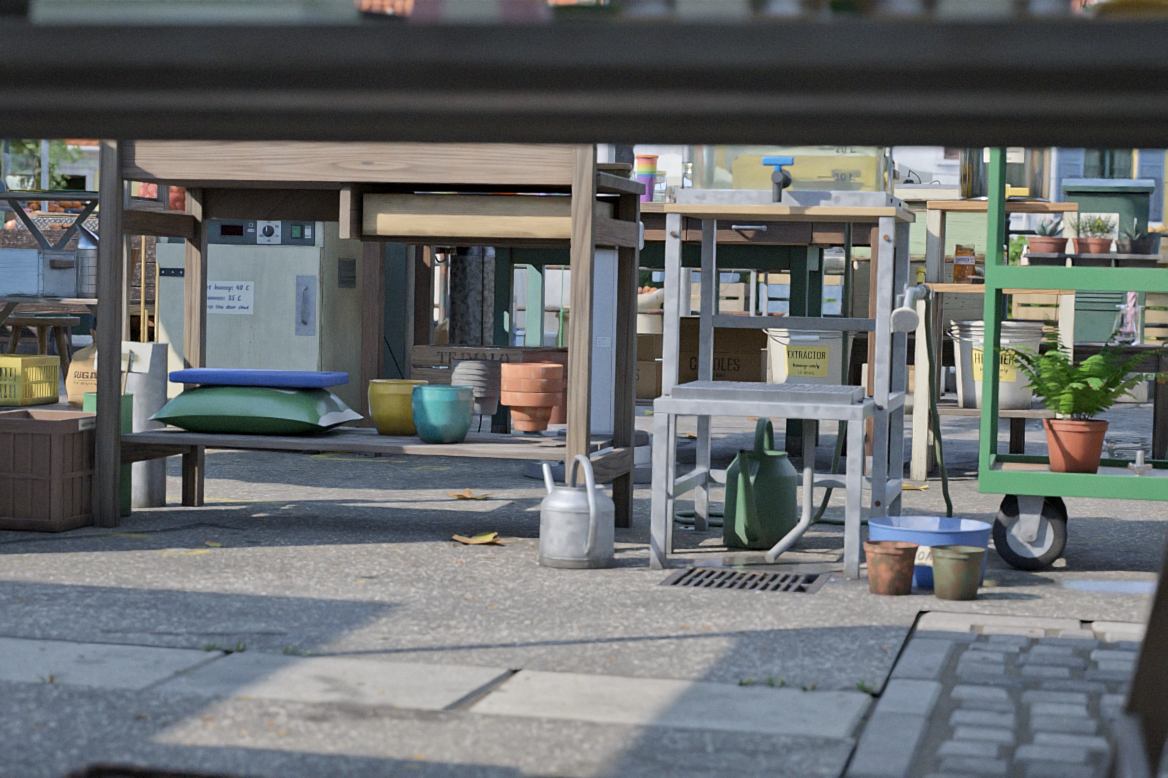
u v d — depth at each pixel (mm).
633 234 5220
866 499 6135
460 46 1246
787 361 6993
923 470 6745
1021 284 4588
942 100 1399
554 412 5145
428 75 1306
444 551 4761
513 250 7819
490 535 5004
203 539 4876
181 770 2074
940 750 2857
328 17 1392
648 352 7054
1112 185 11712
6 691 3090
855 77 1257
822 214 4691
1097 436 4768
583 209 4763
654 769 2689
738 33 1210
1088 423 4747
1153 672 1787
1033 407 6957
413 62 1253
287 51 1270
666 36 1219
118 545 4738
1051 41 1172
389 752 2750
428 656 3447
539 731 2898
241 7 1348
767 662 3464
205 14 1352
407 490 6086
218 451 7248
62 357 8037
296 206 5465
